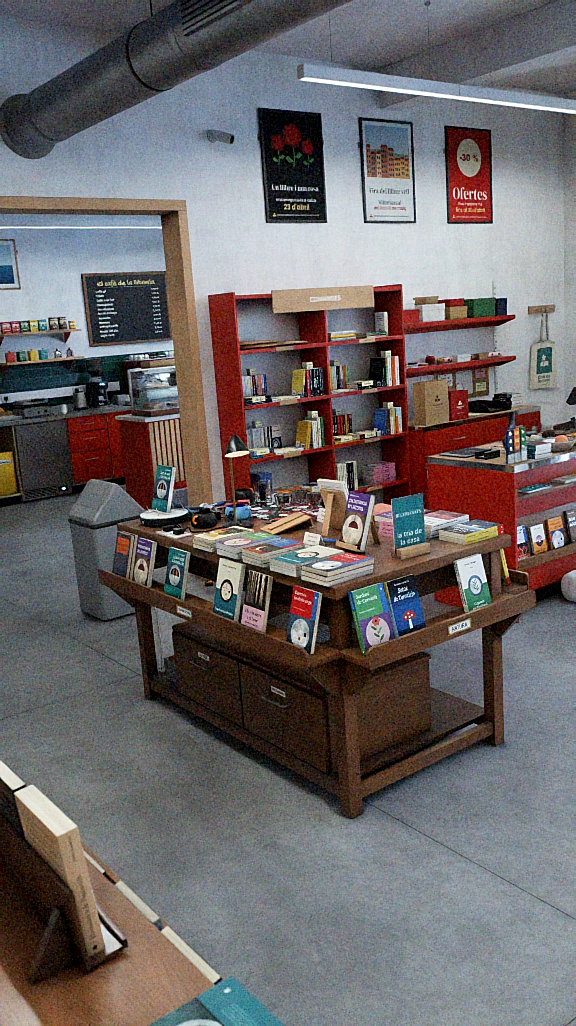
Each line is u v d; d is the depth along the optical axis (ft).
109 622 18.435
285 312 19.724
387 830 10.353
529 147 25.372
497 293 25.353
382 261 22.628
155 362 29.088
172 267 19.555
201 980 4.118
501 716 12.107
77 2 15.976
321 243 21.403
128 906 4.684
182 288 19.391
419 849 9.945
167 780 11.854
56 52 17.051
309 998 7.890
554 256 26.646
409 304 22.537
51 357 34.043
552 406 27.506
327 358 20.647
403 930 8.667
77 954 4.250
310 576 10.140
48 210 17.501
